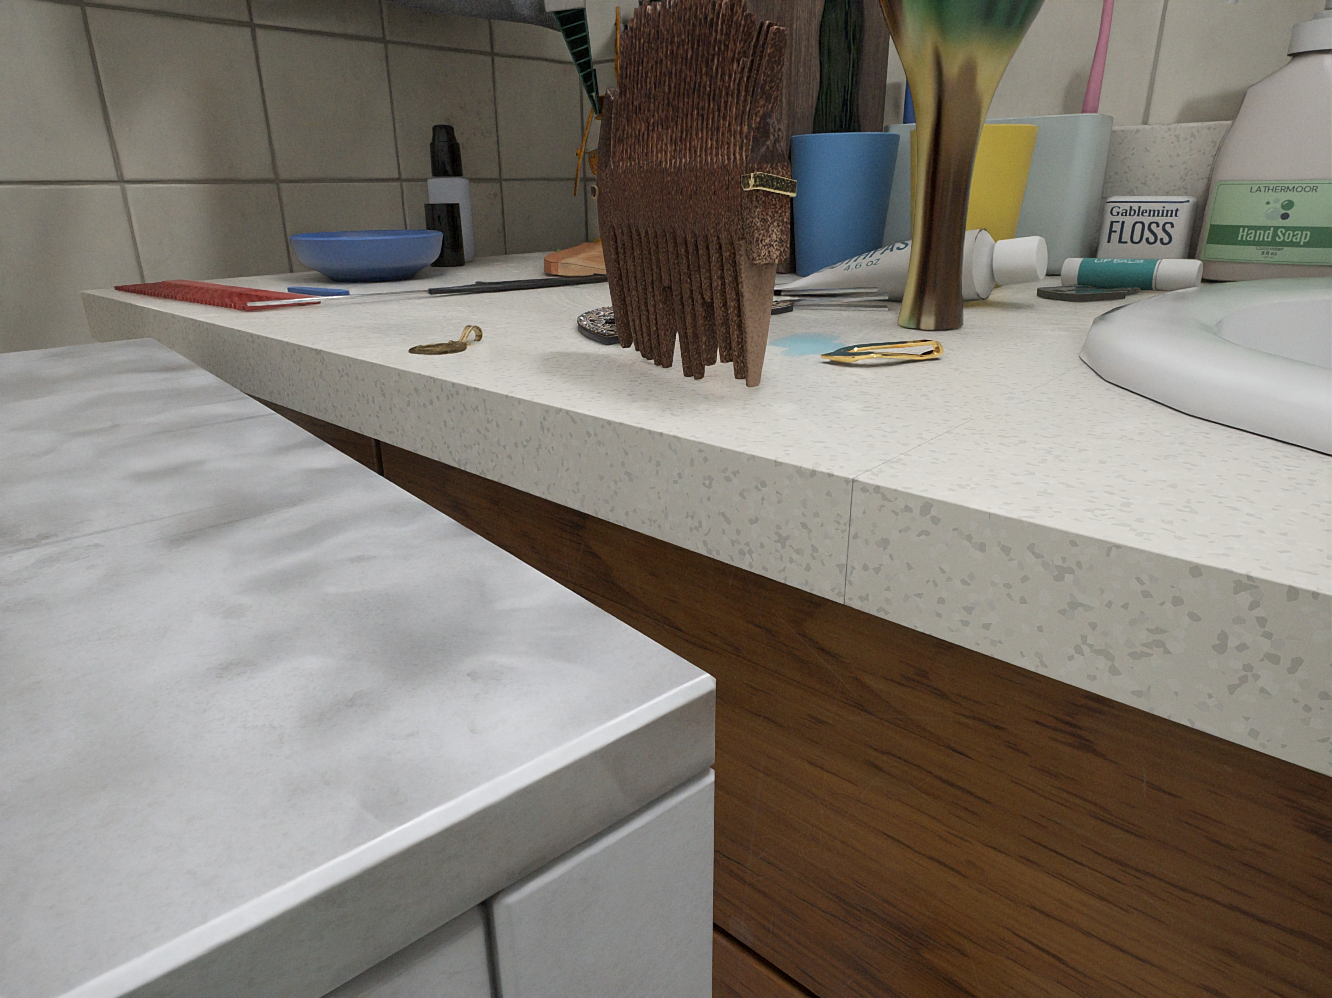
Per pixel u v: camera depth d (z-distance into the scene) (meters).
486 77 0.776
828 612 0.215
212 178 0.626
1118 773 0.174
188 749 0.103
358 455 0.370
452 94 0.755
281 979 0.084
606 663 0.121
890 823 0.220
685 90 0.235
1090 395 0.239
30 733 0.107
